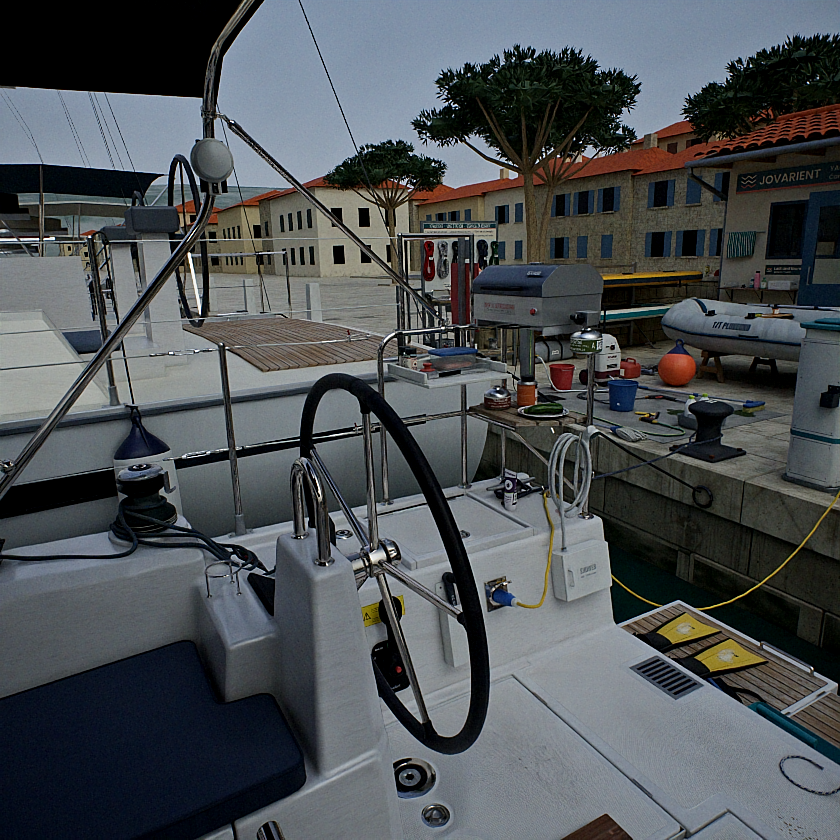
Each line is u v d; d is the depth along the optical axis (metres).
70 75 1.487
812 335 3.782
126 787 1.185
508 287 2.275
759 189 8.898
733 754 1.869
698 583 4.561
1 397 2.540
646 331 10.181
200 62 1.589
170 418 2.579
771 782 1.768
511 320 2.373
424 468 1.111
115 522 1.772
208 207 1.730
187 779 1.198
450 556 1.075
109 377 2.461
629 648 2.381
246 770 1.214
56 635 1.520
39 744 1.295
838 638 3.746
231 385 2.973
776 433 5.064
